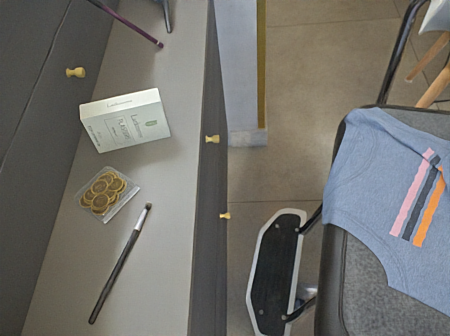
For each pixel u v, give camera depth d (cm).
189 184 52.9
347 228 60.3
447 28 88.2
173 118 60.3
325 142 136.1
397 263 56.4
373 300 54.0
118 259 46.8
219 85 101.9
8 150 41.9
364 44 164.2
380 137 69.8
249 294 89.0
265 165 132.5
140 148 57.3
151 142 57.8
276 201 124.0
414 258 56.6
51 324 43.6
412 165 65.8
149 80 65.8
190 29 73.1
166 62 68.2
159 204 51.4
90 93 63.4
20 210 43.5
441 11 83.9
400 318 52.4
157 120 55.0
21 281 43.2
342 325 52.6
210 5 85.2
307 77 155.8
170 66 67.5
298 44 168.0
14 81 43.3
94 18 66.5
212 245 70.7
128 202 52.0
